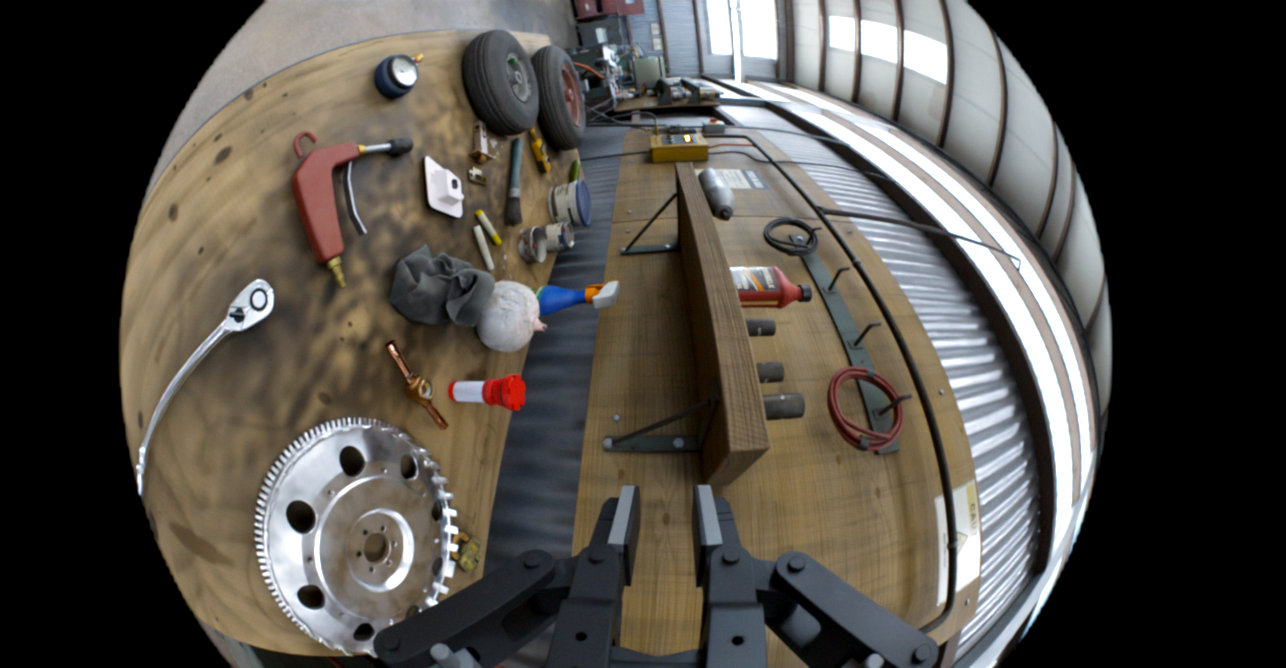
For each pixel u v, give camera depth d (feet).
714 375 1.142
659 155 3.912
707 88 7.010
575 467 2.049
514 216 1.837
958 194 3.898
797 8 8.651
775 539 1.227
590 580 0.211
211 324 0.240
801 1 7.735
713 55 14.694
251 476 0.325
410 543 0.813
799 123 6.236
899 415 1.240
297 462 0.473
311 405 0.592
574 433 2.200
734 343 1.083
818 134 5.487
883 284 2.031
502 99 1.266
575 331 2.784
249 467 0.326
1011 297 1.872
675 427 1.701
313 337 0.612
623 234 2.923
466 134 1.302
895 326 1.547
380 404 0.888
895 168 4.541
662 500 1.472
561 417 2.349
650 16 12.476
